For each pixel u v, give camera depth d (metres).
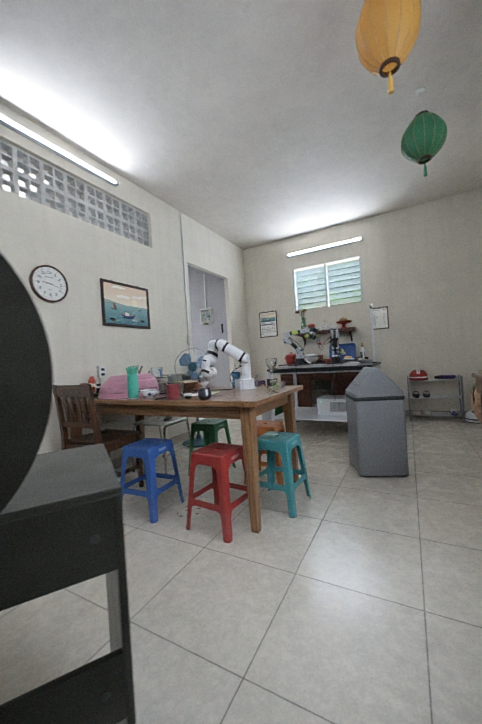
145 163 3.071
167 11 1.762
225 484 1.687
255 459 1.739
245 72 2.166
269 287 5.431
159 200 3.748
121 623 0.581
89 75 2.115
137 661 1.019
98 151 2.859
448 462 2.599
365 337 4.700
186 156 3.006
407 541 1.565
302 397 4.756
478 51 2.121
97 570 0.564
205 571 1.436
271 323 5.427
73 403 2.410
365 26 1.486
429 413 4.103
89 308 2.834
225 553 1.561
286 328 5.303
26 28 1.803
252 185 3.580
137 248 3.391
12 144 2.370
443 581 1.282
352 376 4.389
